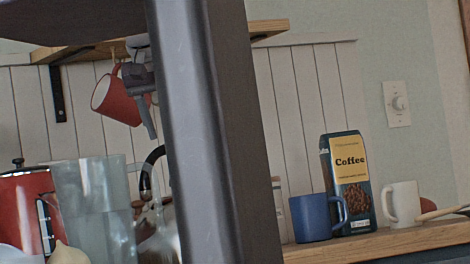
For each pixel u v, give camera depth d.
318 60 3.080
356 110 3.116
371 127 3.144
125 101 2.570
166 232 2.398
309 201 2.646
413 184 2.657
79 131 2.751
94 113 2.774
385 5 3.213
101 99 2.628
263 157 1.811
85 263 2.116
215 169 1.642
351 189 2.713
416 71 3.235
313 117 3.052
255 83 1.834
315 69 3.072
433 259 2.475
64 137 2.733
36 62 2.696
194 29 1.653
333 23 3.128
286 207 2.983
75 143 2.743
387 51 3.198
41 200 2.413
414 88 3.225
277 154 2.989
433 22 3.282
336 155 2.715
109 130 2.786
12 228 2.405
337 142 2.722
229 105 1.693
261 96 2.988
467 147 3.285
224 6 1.746
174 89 1.657
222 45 1.707
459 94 3.294
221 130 1.652
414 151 3.200
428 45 3.265
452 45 3.303
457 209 2.610
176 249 2.388
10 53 2.685
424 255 2.466
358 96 3.125
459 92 3.295
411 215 2.647
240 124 1.728
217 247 1.637
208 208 1.641
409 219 2.646
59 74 2.740
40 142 2.704
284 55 3.034
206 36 1.659
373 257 2.352
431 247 2.420
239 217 1.655
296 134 3.022
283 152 3.001
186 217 1.650
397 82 3.194
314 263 2.287
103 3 1.711
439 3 3.300
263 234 1.748
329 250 2.306
